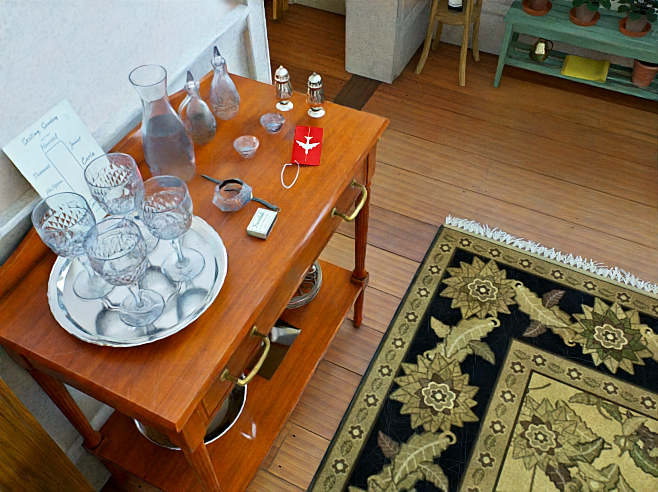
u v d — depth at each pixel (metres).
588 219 2.240
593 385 1.809
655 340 1.903
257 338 1.148
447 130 2.572
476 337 1.918
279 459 1.690
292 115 1.376
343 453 1.689
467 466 1.661
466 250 2.143
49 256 1.124
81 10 1.075
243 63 1.613
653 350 1.881
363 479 1.643
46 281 1.087
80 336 0.983
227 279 1.084
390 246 2.172
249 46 1.585
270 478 1.657
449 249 2.147
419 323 1.954
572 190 2.336
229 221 1.173
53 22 1.031
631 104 2.662
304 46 2.990
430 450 1.691
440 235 2.190
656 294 2.014
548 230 2.209
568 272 2.076
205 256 1.096
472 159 2.455
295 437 1.729
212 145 1.314
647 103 2.665
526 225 2.226
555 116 2.619
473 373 1.839
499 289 2.035
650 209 2.267
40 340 1.010
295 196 1.213
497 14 2.782
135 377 0.964
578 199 2.305
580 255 2.133
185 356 0.986
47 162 1.088
